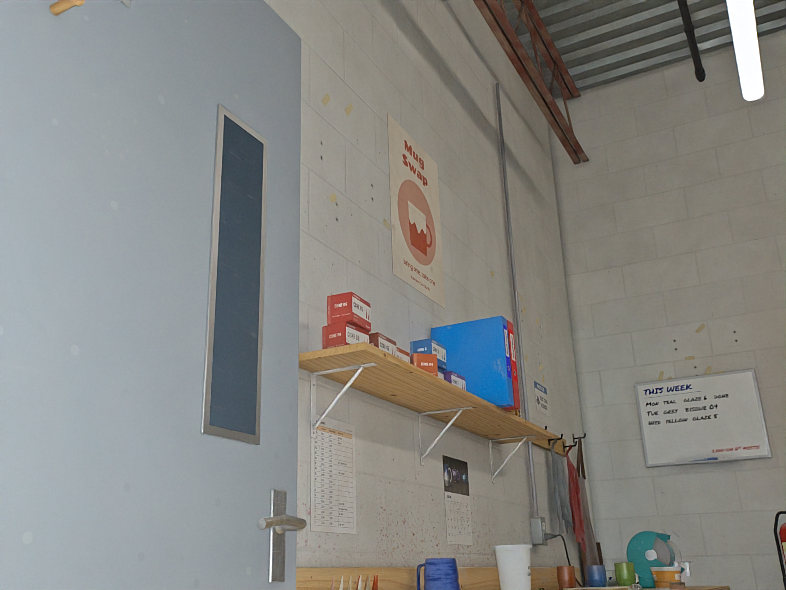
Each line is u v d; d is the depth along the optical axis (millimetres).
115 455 1073
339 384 2102
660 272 4468
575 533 3713
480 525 2802
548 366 4009
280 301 1502
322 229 2175
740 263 4282
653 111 4774
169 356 1202
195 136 1362
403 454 2364
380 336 2000
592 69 4836
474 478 2834
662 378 4293
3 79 1025
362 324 1948
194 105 1376
